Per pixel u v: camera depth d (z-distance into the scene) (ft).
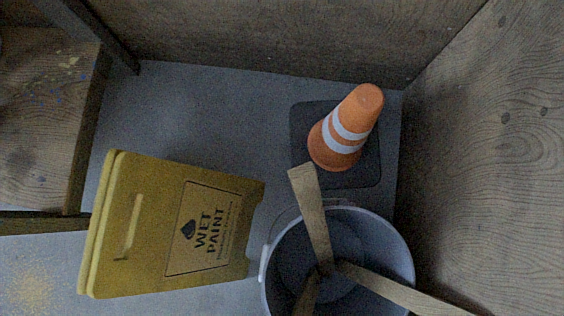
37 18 2.888
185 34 2.987
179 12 2.619
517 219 1.457
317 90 3.625
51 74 2.819
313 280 2.839
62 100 2.777
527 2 1.523
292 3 2.334
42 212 2.591
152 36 3.087
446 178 2.300
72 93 2.787
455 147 2.221
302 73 3.541
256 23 2.667
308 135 3.472
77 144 2.733
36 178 2.665
